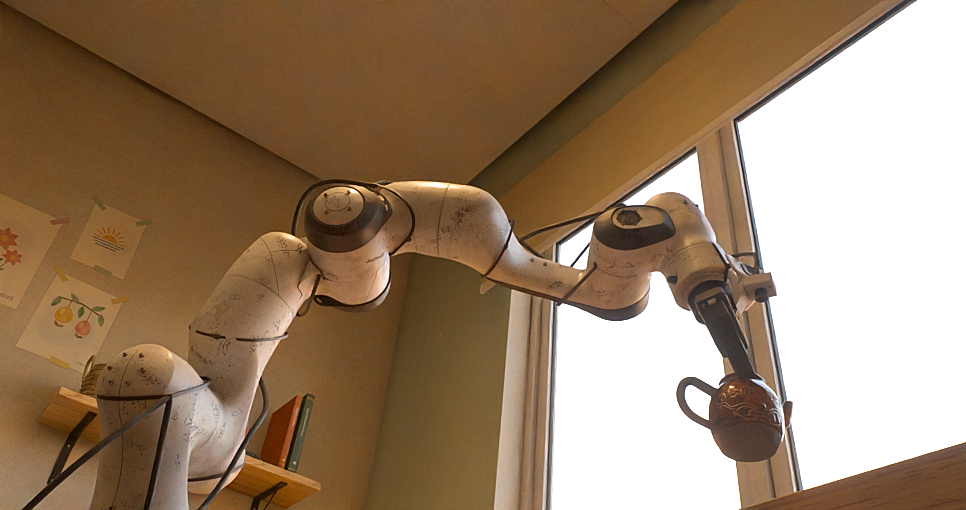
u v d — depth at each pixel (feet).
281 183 8.905
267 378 7.636
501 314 7.160
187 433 2.933
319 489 6.697
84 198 7.347
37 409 6.252
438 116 8.225
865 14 4.711
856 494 1.300
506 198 7.666
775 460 4.444
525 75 7.704
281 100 8.275
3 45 7.578
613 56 7.429
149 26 7.711
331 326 8.396
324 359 8.144
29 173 7.133
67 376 6.509
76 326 6.743
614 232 3.499
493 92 7.906
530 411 6.519
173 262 7.602
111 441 2.611
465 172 8.820
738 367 3.002
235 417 3.263
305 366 7.963
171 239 7.706
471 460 6.456
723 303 3.125
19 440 6.071
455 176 8.885
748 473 4.552
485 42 7.454
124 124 7.996
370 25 7.439
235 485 6.809
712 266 3.353
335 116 8.372
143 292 7.268
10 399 6.167
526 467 6.214
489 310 7.381
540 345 6.959
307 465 7.462
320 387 7.955
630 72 7.259
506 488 6.068
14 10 7.834
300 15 7.433
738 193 5.730
